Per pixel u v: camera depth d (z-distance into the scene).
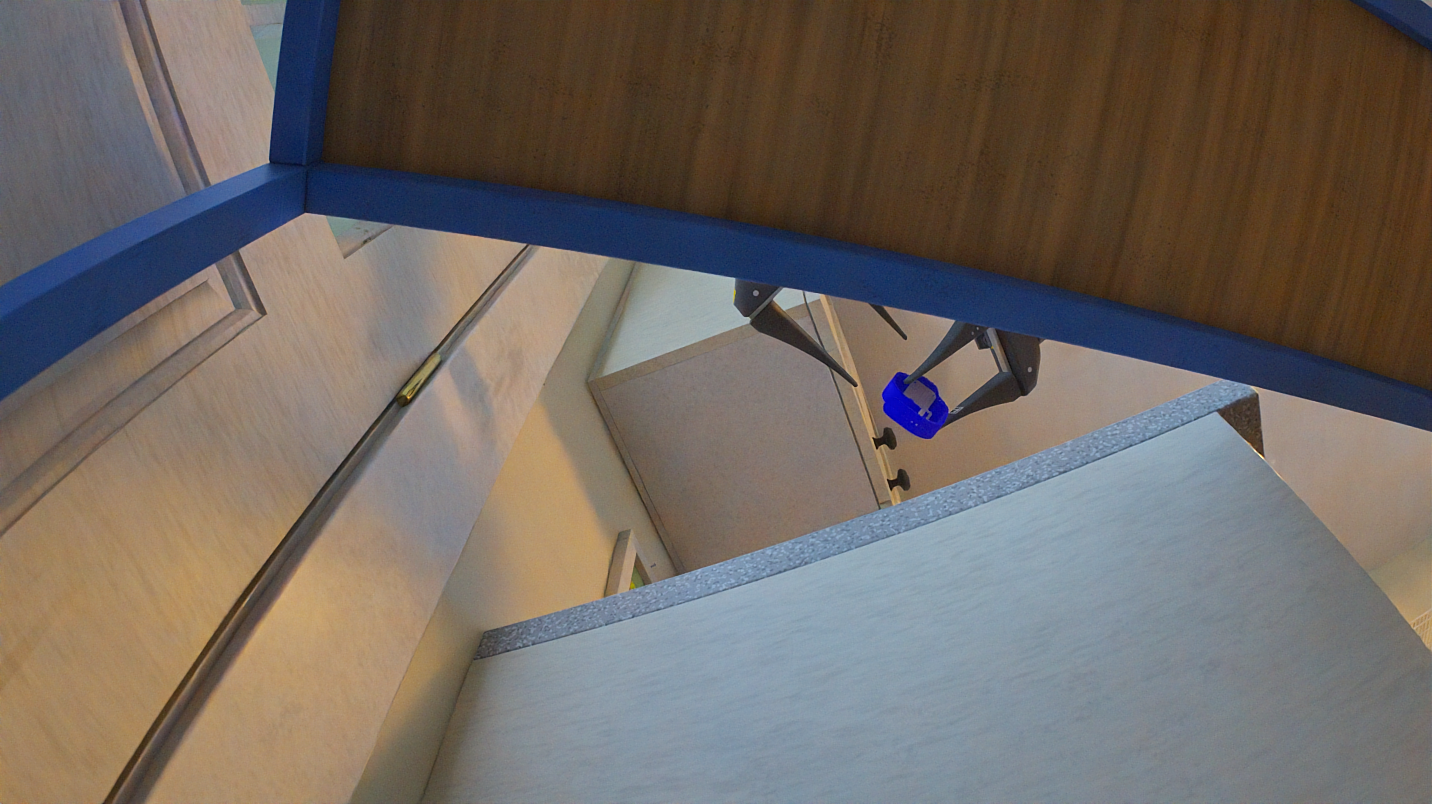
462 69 0.528
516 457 0.921
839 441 1.251
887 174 0.547
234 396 0.507
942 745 0.433
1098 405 2.253
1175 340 0.548
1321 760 0.305
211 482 0.460
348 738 0.470
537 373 1.010
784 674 0.537
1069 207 0.549
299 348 0.598
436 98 0.535
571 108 0.537
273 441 0.534
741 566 0.666
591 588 0.993
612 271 1.596
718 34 0.519
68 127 0.399
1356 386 0.554
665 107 0.536
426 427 0.714
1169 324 0.545
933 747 0.435
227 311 0.543
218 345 0.511
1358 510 2.360
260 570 0.487
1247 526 0.469
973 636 0.500
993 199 0.550
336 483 0.590
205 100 0.547
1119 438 0.613
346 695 0.486
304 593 0.486
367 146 0.546
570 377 1.179
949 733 0.439
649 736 0.528
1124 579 0.484
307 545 0.513
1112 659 0.433
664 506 1.295
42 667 0.290
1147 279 0.564
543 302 1.112
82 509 0.351
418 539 0.641
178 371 0.465
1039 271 0.565
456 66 0.528
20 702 0.269
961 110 0.530
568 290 1.232
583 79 0.530
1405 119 0.505
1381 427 2.252
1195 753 0.351
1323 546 0.420
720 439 1.255
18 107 0.355
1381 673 0.324
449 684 0.638
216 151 0.550
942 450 2.309
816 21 0.514
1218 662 0.393
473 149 0.547
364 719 0.493
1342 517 2.370
